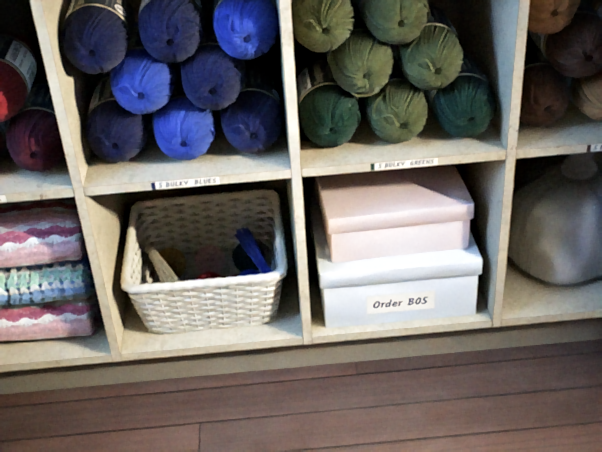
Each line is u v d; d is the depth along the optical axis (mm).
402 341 1680
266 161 1449
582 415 1560
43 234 1519
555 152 1442
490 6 1452
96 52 1316
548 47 1418
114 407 1640
